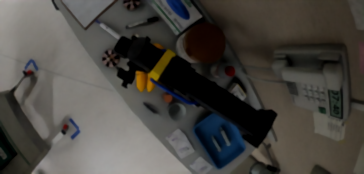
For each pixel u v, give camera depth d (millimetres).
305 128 471
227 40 629
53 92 1365
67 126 1389
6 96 932
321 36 231
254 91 686
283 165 887
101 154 1552
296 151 622
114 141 1567
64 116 1420
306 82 260
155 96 687
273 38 395
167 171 1735
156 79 396
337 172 318
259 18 391
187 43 510
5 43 1095
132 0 584
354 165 209
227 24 554
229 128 780
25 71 1243
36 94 1312
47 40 1279
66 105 1415
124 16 618
